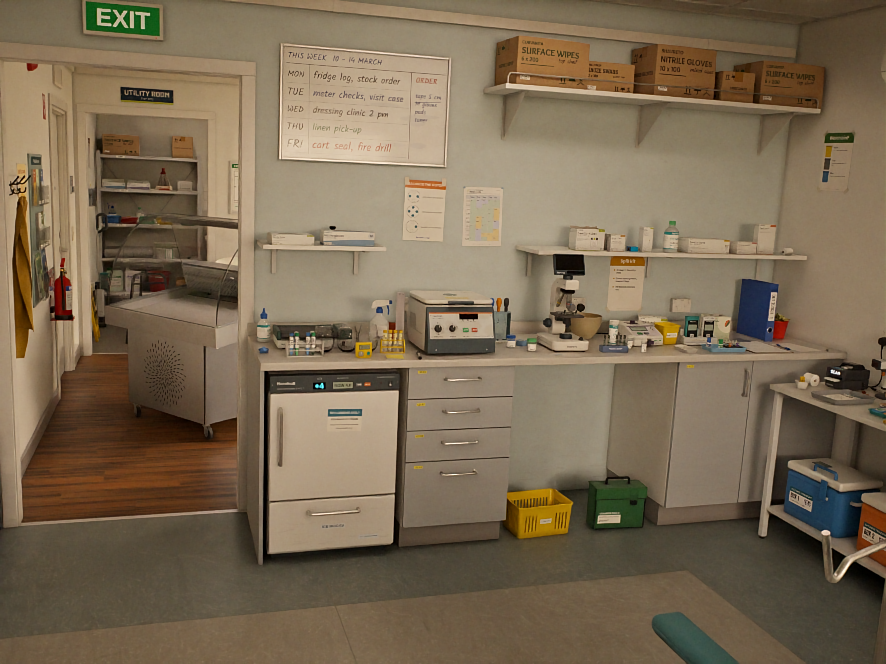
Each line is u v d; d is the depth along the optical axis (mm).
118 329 8987
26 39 3693
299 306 4240
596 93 4153
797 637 3352
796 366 4391
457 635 3256
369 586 3613
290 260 4187
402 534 4001
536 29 4303
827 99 4564
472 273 4467
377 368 3734
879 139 4231
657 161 4654
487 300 3967
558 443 4794
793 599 3667
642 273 4750
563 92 4104
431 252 4384
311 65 4045
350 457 3781
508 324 4311
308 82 4055
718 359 4224
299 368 3633
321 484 3766
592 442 4856
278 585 3585
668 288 4816
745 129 4773
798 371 4400
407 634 3247
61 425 5625
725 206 4826
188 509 4339
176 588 3519
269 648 3108
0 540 3886
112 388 6612
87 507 4305
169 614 3312
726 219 4843
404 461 3889
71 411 5952
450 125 4292
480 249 4456
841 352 4441
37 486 4552
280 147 4065
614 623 3398
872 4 4195
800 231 4771
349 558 3869
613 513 4315
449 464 3934
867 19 4295
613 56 4473
